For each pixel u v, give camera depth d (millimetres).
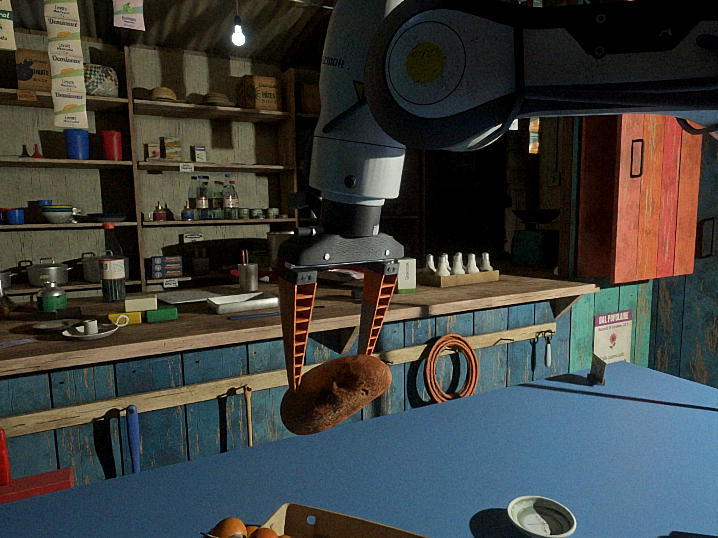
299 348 464
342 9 389
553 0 2380
